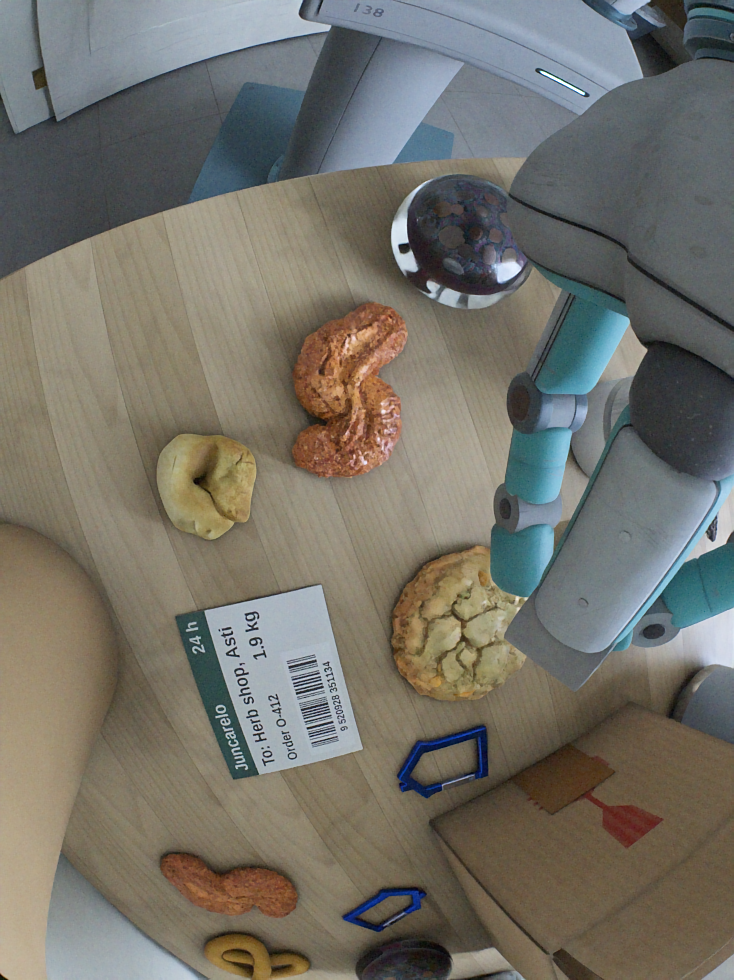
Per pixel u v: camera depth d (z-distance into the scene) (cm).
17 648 12.0
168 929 22.1
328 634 26.3
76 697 14.7
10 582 14.5
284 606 25.7
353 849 26.5
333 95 51.2
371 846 26.8
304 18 30.5
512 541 19.5
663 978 7.1
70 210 97.1
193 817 23.7
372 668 27.1
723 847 14.6
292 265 26.1
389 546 27.4
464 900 28.8
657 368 6.5
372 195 27.4
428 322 28.2
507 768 29.6
